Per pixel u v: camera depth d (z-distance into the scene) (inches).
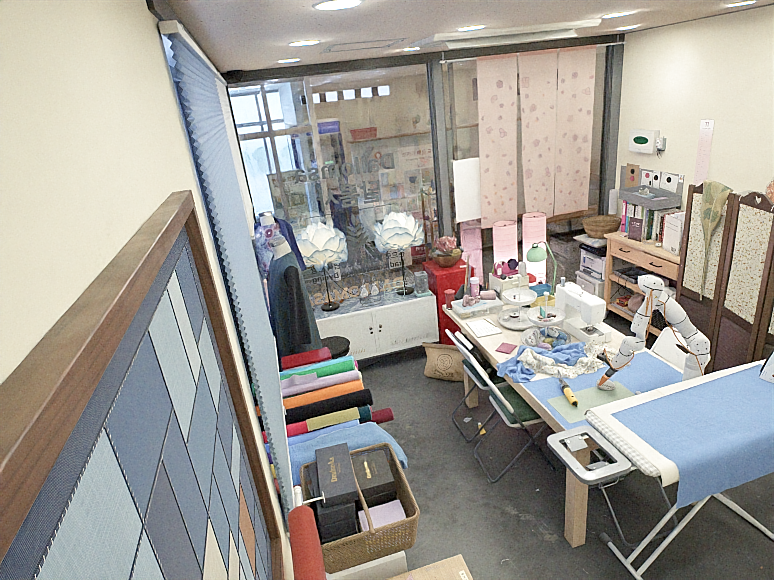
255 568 33.71
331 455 80.65
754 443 79.78
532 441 118.56
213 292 35.58
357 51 128.98
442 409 153.99
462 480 125.59
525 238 184.71
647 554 101.29
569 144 186.77
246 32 74.53
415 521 71.65
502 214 190.54
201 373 28.94
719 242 133.53
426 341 180.69
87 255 16.52
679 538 103.88
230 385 38.35
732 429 82.63
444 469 129.86
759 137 139.60
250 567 31.96
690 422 85.32
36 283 12.72
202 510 22.84
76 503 11.50
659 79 169.05
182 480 20.37
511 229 174.27
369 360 187.14
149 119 31.34
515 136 179.94
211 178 50.02
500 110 175.19
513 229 174.71
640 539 104.64
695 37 152.77
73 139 17.41
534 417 116.88
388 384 170.41
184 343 26.12
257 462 41.35
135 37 32.22
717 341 139.27
